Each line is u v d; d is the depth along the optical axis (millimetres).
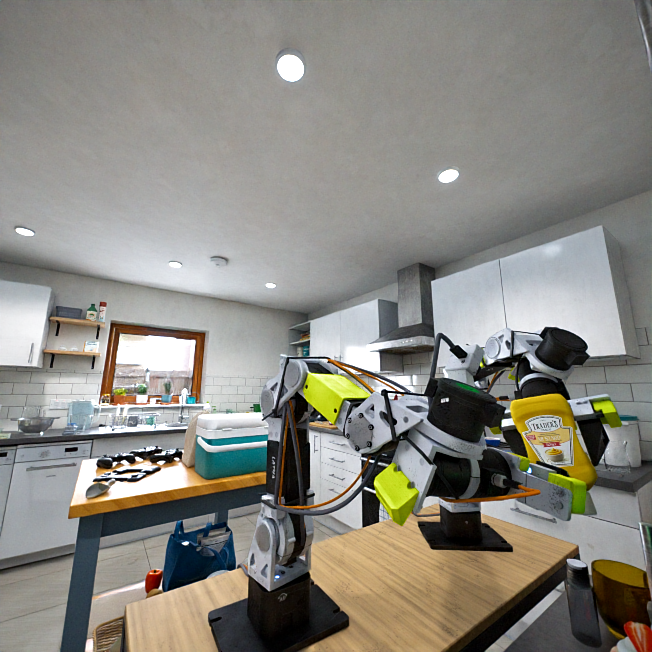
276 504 445
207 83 1161
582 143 1430
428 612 491
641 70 1105
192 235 2305
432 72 1116
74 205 1937
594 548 1343
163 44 1031
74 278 3085
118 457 1514
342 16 951
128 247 2506
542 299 1842
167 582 1534
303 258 2694
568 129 1355
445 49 1041
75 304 3058
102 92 1199
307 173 1639
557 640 451
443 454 308
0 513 2189
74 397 2939
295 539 451
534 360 513
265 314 4252
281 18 957
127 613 485
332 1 914
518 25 971
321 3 919
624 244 1818
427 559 646
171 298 3582
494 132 1373
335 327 3506
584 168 1590
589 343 1638
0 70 1118
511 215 2018
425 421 315
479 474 313
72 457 2434
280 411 492
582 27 976
